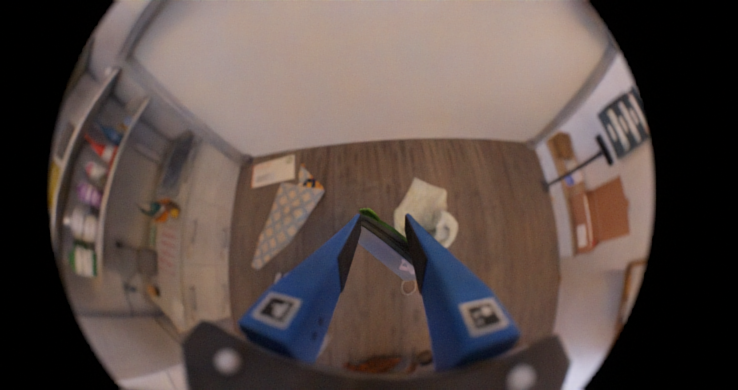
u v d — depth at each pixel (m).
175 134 0.777
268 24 0.210
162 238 0.546
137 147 0.505
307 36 0.257
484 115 0.458
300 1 0.176
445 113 0.484
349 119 0.536
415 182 0.572
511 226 0.461
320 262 0.077
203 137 0.472
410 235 0.126
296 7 0.187
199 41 0.182
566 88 0.187
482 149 0.576
